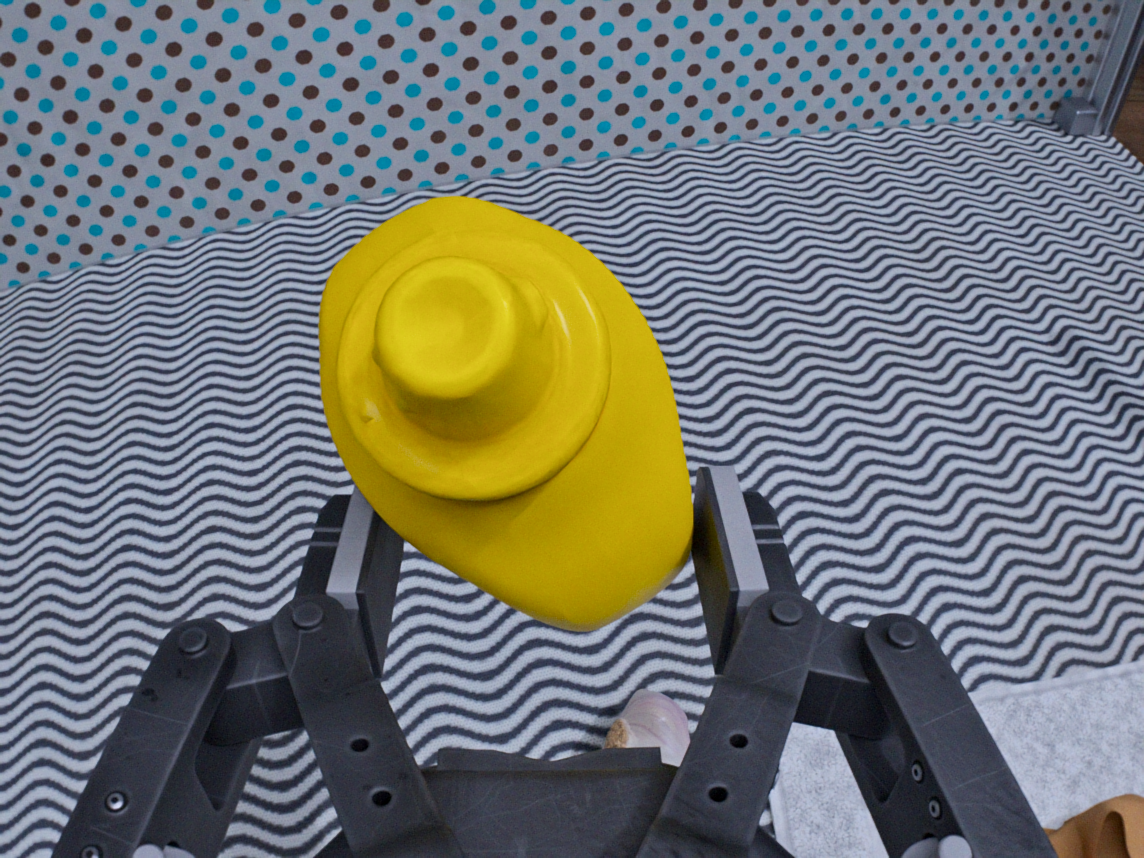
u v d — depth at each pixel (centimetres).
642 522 14.9
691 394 64.5
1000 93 88.8
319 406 63.4
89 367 65.9
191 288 71.7
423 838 9.5
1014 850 9.9
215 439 61.4
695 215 78.0
